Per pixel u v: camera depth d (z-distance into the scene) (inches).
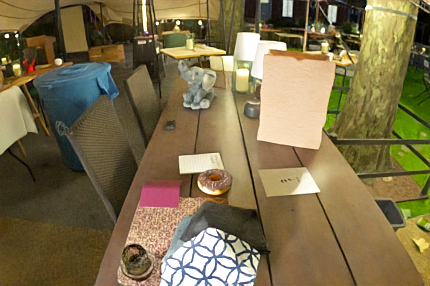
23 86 87.86
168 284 16.94
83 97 67.53
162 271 18.22
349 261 19.34
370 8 56.23
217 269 17.61
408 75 237.78
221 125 43.88
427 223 52.16
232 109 50.34
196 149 36.89
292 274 18.88
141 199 26.49
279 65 32.18
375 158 69.44
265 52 48.35
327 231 22.79
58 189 70.95
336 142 54.41
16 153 89.36
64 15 268.97
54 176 76.76
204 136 40.37
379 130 66.57
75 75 66.53
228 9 204.95
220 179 29.04
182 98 56.20
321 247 21.14
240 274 17.45
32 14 196.76
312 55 35.48
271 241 22.21
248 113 46.79
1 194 66.32
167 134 41.01
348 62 110.03
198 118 46.70
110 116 40.33
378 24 55.06
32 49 164.49
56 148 93.28
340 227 23.06
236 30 215.96
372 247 20.32
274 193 28.16
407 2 47.72
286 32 370.70
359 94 66.78
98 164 33.23
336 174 31.01
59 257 49.23
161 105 132.39
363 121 68.25
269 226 23.89
